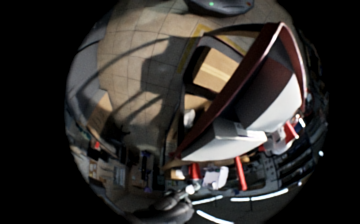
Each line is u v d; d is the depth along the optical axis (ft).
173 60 2.572
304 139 1.857
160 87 3.269
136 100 3.568
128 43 1.717
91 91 1.713
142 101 3.659
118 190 3.793
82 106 1.142
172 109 4.204
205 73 1.728
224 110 0.543
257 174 5.013
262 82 0.328
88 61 0.847
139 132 5.717
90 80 1.441
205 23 1.718
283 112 0.334
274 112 0.316
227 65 1.607
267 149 1.180
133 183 8.480
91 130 1.547
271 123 0.398
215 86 1.978
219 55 1.452
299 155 1.912
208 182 1.697
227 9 0.892
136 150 9.548
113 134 5.220
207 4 0.831
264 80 0.316
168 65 2.676
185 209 0.254
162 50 2.256
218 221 2.367
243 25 0.326
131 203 3.419
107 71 2.130
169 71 2.844
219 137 0.460
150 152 9.629
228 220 2.231
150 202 6.516
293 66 0.281
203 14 1.333
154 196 9.170
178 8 1.233
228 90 0.377
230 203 6.675
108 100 2.982
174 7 1.179
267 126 0.416
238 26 0.377
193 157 0.742
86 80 1.146
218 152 0.686
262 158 5.421
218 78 1.828
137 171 10.808
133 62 2.305
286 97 0.247
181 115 1.424
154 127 5.251
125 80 2.730
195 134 0.589
